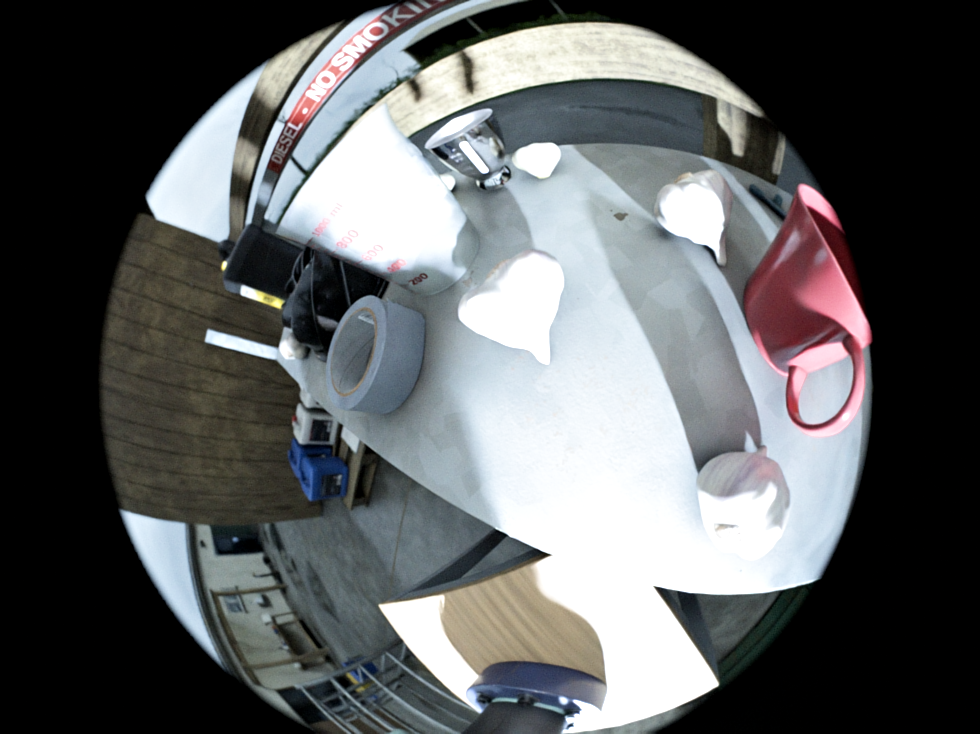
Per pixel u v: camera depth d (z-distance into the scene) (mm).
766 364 75
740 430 83
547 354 144
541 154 146
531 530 137
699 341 104
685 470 98
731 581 54
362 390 173
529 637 139
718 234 78
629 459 117
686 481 97
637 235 130
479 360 178
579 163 162
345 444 1291
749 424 79
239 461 982
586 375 139
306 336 264
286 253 323
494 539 523
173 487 415
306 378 357
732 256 90
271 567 3539
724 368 94
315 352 334
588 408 135
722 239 80
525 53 66
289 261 335
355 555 1354
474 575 223
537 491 140
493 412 165
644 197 128
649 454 112
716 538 62
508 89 131
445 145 139
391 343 174
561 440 139
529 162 158
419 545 1075
